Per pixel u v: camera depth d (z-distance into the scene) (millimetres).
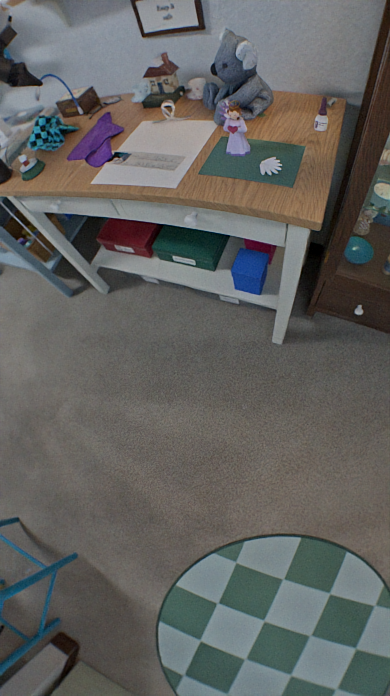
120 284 1407
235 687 727
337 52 477
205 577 908
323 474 973
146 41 583
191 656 797
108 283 1424
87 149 651
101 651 842
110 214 703
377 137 385
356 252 848
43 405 1263
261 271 922
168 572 937
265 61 562
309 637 761
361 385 1054
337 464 975
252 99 537
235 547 932
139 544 991
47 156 692
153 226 1116
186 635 832
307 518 929
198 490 1032
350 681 667
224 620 836
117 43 601
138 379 1223
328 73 534
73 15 530
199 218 605
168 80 617
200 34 536
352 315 1021
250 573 889
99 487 1093
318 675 698
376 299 861
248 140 544
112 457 1128
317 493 954
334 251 720
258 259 939
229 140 506
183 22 506
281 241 578
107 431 1169
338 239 671
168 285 1353
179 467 1073
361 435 992
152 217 660
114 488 1083
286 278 696
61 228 1274
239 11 459
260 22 471
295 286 714
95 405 1217
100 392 1233
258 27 483
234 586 880
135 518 1029
